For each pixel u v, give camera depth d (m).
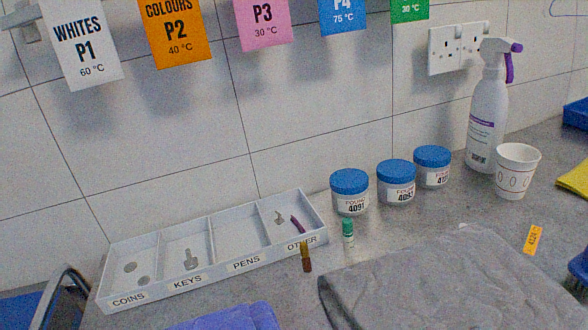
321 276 0.384
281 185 0.593
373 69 0.544
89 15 0.337
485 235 0.390
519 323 0.270
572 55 0.682
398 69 0.558
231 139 0.524
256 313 0.351
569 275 0.324
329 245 0.474
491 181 0.548
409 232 0.471
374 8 0.497
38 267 0.519
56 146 0.445
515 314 0.281
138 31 0.416
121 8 0.397
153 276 0.464
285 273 0.438
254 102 0.508
